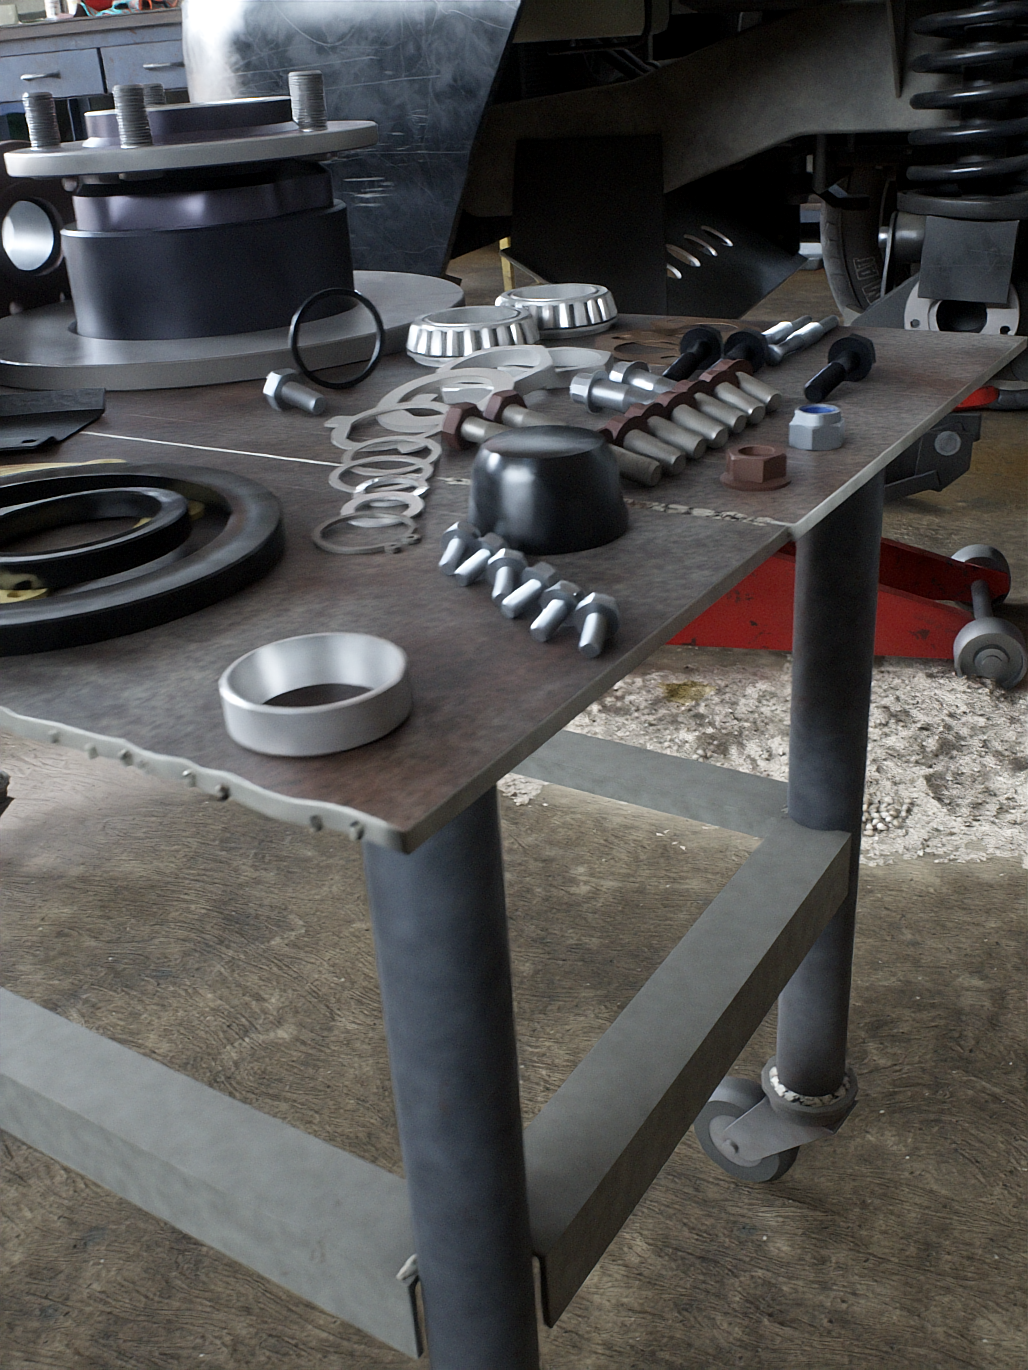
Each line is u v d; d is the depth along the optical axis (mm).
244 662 323
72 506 464
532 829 1301
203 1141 535
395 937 389
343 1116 960
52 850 1319
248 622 376
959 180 1340
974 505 2096
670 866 1228
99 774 1458
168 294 708
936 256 1328
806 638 676
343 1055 1020
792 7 1373
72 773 1464
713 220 2245
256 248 708
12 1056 589
